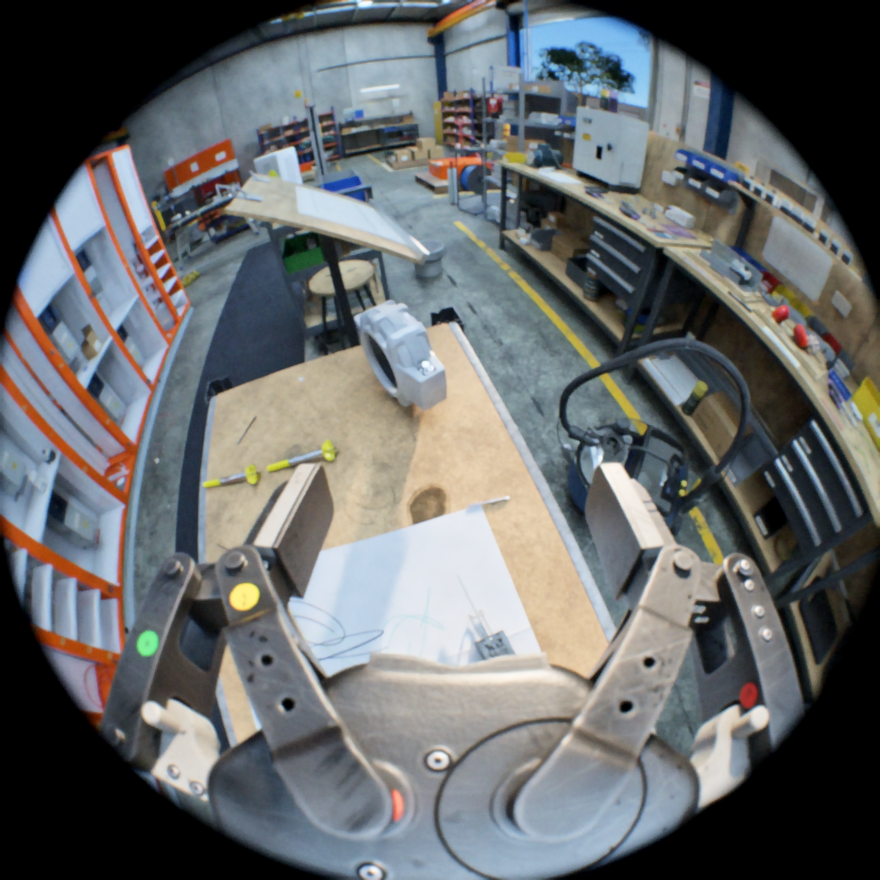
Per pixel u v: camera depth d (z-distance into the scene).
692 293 1.650
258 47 3.632
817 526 0.713
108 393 1.535
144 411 1.878
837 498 0.610
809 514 0.760
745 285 0.991
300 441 0.586
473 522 0.489
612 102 1.283
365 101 6.777
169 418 1.946
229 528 0.492
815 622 0.715
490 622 0.406
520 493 0.511
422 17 4.222
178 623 0.051
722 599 0.055
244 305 2.672
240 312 2.603
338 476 0.542
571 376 1.936
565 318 2.261
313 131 2.648
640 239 1.346
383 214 0.949
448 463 0.547
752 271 0.944
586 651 0.370
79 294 1.114
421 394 0.504
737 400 1.533
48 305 0.844
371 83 6.249
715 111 1.419
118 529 1.336
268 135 6.628
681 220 1.381
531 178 1.967
